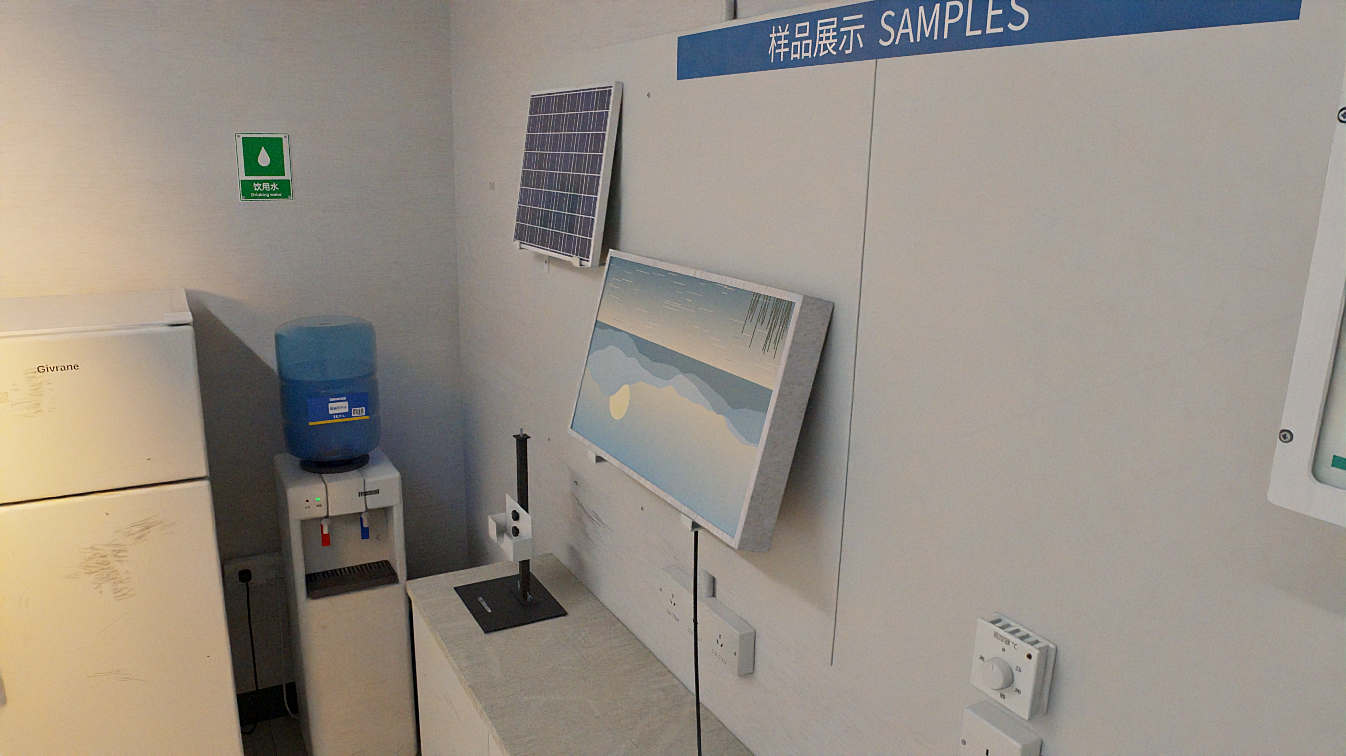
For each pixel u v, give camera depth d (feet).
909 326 3.695
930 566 3.730
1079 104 2.907
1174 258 2.684
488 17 8.110
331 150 8.868
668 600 5.917
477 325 9.317
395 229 9.337
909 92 3.556
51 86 7.661
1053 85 2.984
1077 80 2.903
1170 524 2.782
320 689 8.604
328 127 8.806
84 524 6.665
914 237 3.618
